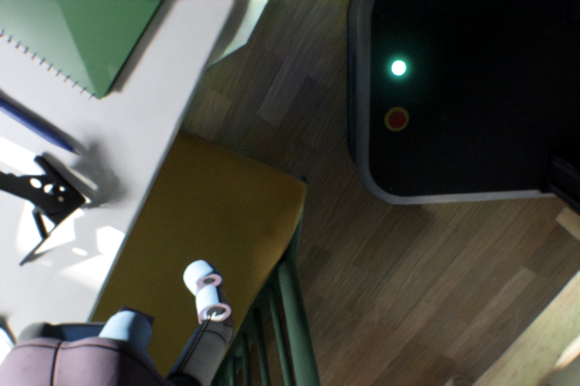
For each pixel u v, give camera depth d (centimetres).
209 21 34.9
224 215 68.4
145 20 33.8
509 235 126.6
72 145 39.2
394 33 80.3
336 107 111.0
